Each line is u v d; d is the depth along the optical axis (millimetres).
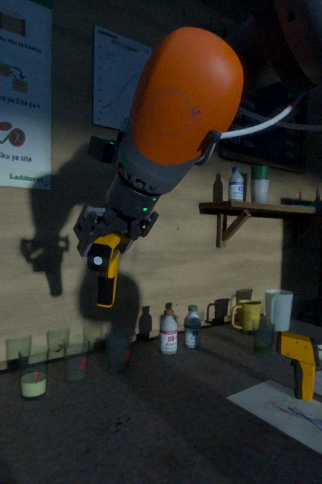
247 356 1018
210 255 1324
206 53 340
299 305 1760
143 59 1084
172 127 381
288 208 1333
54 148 935
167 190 466
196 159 434
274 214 1559
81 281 1005
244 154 1384
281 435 631
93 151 528
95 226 525
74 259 988
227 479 516
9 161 864
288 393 793
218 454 573
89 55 981
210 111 365
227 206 1153
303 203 1698
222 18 1290
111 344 1097
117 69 1031
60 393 767
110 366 921
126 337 1130
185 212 1235
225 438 617
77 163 977
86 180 997
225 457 566
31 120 891
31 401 729
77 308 1002
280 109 1524
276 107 1506
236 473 530
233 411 709
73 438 606
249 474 528
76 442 595
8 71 851
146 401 741
